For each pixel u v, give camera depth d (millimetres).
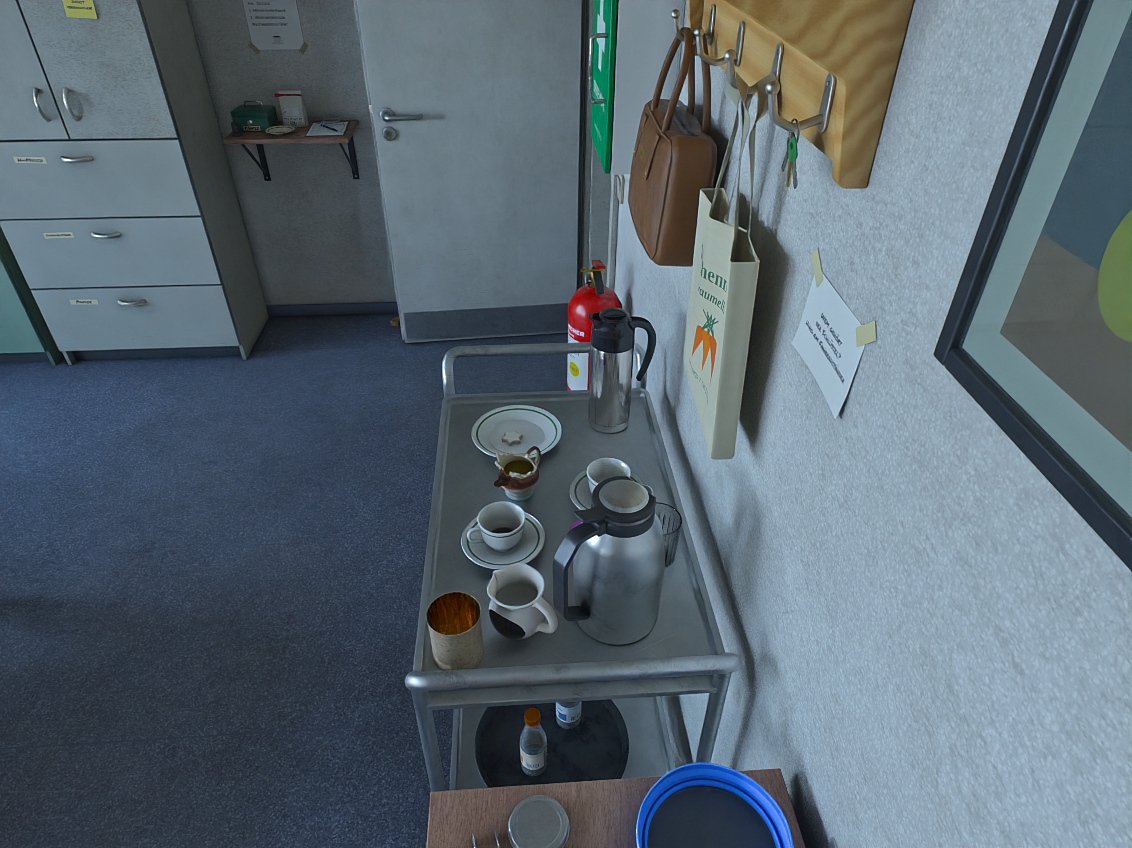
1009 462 512
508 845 870
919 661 640
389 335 3605
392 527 2536
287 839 1709
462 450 1520
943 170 577
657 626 1164
